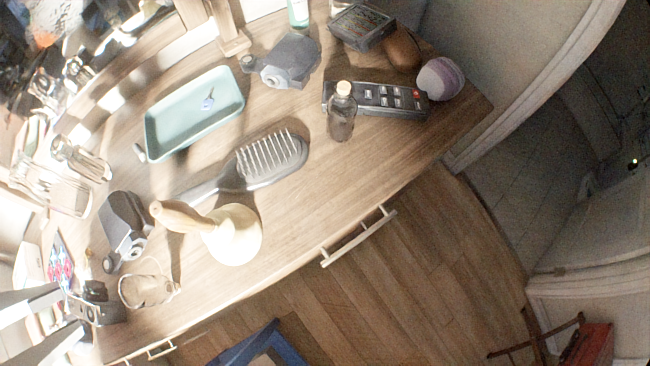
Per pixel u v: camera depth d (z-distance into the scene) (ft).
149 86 1.274
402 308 3.277
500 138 2.585
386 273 3.480
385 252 3.593
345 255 3.595
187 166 1.056
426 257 3.535
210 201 0.995
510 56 1.772
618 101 2.881
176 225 0.504
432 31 2.570
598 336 0.823
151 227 0.931
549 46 1.227
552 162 4.059
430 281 3.405
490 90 2.332
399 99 1.058
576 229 2.801
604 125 3.288
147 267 0.888
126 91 1.243
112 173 1.060
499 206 3.762
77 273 0.840
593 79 3.758
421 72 1.076
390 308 3.288
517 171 3.995
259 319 3.264
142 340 0.756
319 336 3.170
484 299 3.206
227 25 1.186
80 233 0.930
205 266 0.900
